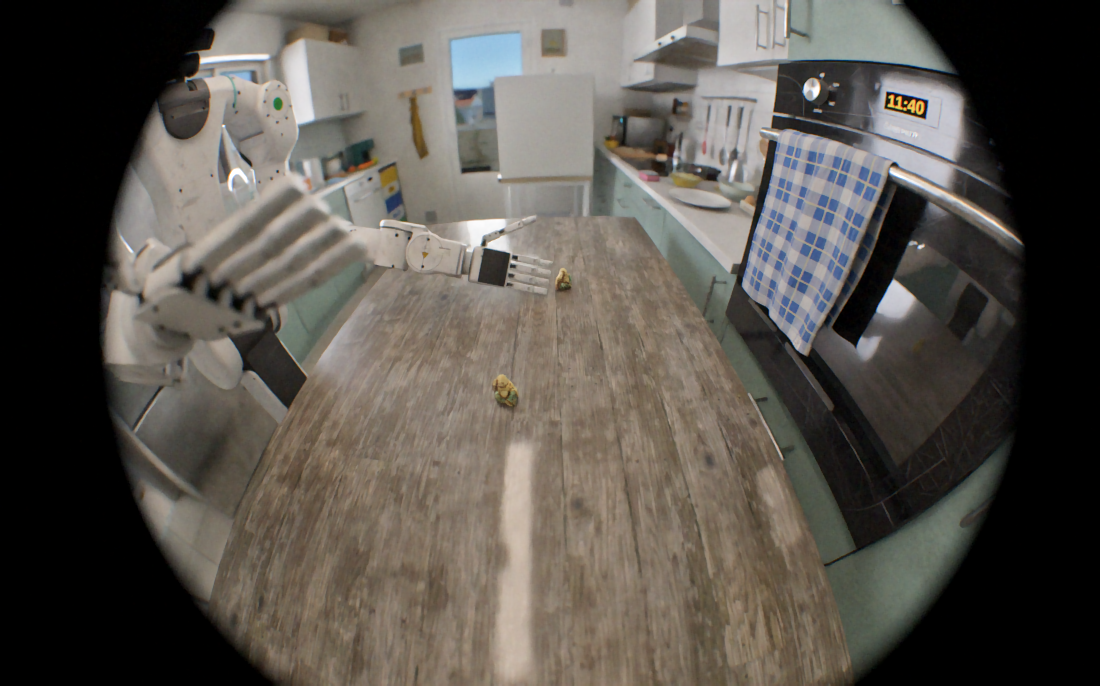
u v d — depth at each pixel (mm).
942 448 176
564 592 255
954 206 136
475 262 634
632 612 234
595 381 499
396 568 260
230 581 173
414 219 3162
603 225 1060
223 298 118
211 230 320
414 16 1879
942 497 164
